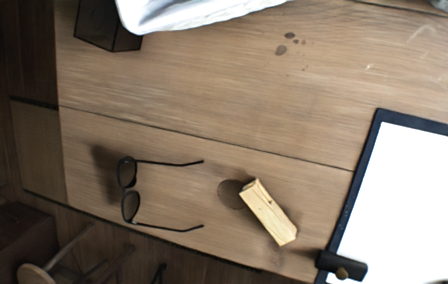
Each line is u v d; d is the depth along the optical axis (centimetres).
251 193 49.0
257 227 54.7
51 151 165.9
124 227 166.5
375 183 45.4
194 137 52.8
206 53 47.4
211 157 53.0
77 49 54.5
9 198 194.9
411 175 43.3
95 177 63.1
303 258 53.9
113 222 168.0
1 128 174.9
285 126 47.3
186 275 164.5
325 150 46.6
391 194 45.1
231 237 57.2
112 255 178.5
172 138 54.2
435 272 46.7
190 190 56.6
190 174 55.5
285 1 40.6
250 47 45.1
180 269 164.4
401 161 43.2
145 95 53.1
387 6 38.7
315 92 44.3
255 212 49.9
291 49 43.4
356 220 48.2
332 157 46.6
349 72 42.0
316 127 45.9
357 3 38.9
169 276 169.0
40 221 175.7
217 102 49.5
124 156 58.8
